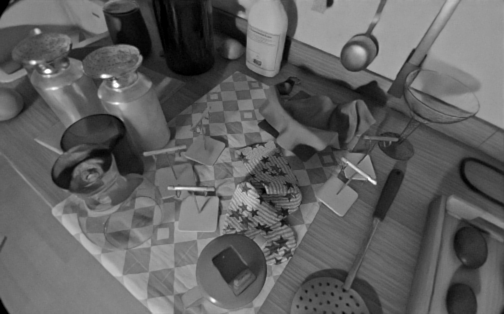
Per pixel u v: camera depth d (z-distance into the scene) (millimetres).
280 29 502
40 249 1135
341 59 506
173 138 462
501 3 354
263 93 562
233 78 586
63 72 352
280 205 393
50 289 1042
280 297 319
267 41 525
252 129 492
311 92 579
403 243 376
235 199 388
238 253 245
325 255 357
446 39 436
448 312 306
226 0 650
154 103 379
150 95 364
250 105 534
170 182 401
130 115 358
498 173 478
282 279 333
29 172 396
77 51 474
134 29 540
